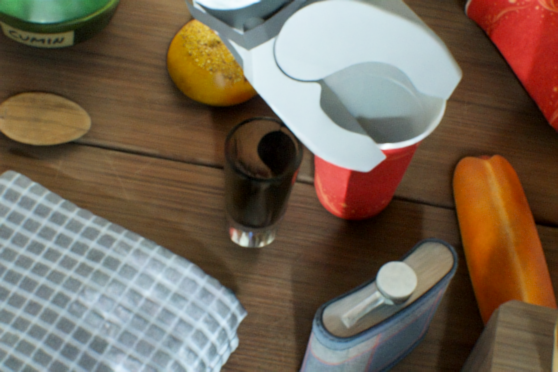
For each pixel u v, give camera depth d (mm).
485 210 788
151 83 857
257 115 850
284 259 793
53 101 833
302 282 786
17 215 723
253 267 788
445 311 784
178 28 884
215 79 830
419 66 618
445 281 690
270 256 794
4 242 713
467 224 791
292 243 800
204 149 832
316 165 789
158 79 859
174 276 702
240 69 832
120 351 675
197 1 582
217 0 569
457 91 877
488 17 862
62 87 848
